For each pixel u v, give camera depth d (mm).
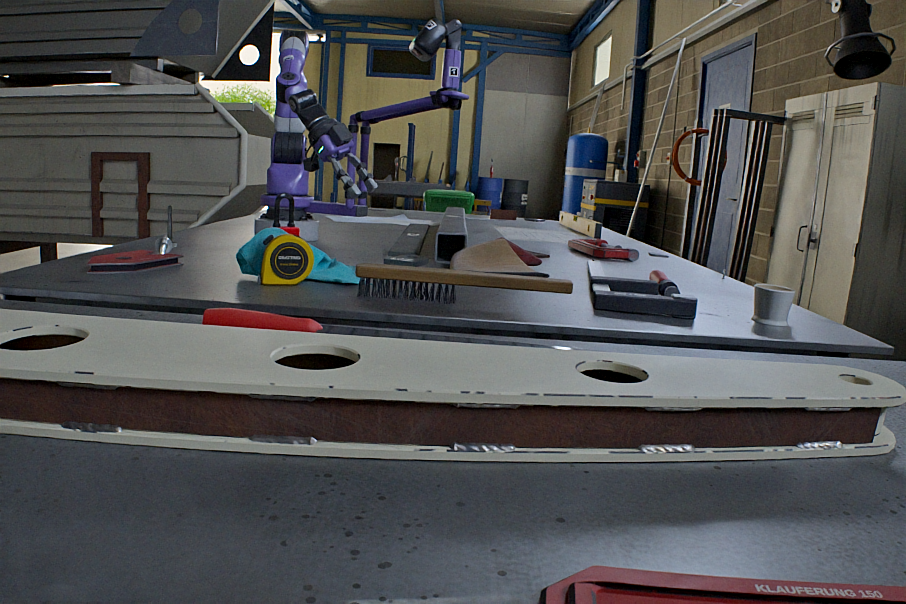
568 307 843
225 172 3424
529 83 14342
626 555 279
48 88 3277
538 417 369
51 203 3470
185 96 3329
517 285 800
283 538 275
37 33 3222
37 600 210
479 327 739
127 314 644
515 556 275
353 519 297
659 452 378
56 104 3300
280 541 272
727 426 383
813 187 3086
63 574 228
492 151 14714
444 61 1121
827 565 268
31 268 867
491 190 13950
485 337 657
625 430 376
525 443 373
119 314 642
